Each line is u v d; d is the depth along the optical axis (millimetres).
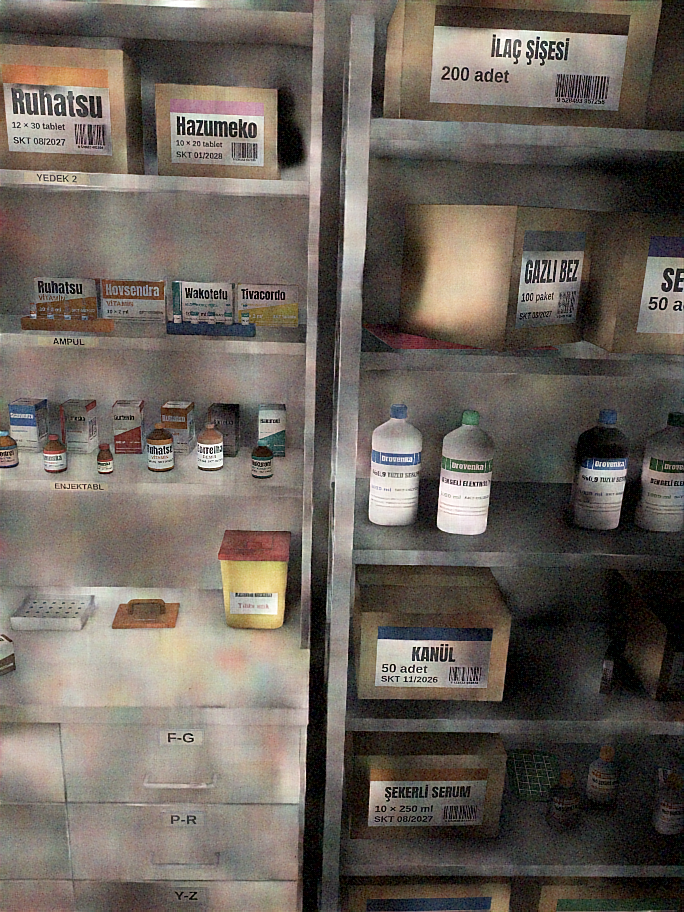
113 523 1750
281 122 1507
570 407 1725
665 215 1271
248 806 1464
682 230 1279
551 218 1289
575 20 1167
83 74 1280
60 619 1599
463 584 1595
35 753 1413
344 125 1487
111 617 1667
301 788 1479
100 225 1555
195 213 1554
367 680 1517
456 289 1346
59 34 1445
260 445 1490
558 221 1304
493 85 1189
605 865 1600
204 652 1548
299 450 1691
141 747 1416
